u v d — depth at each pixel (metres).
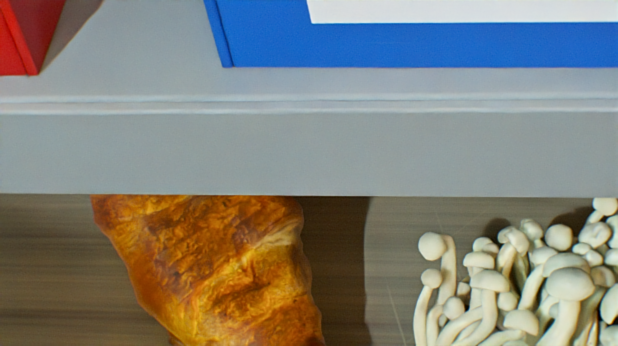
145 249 0.606
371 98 0.362
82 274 0.677
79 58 0.388
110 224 0.615
